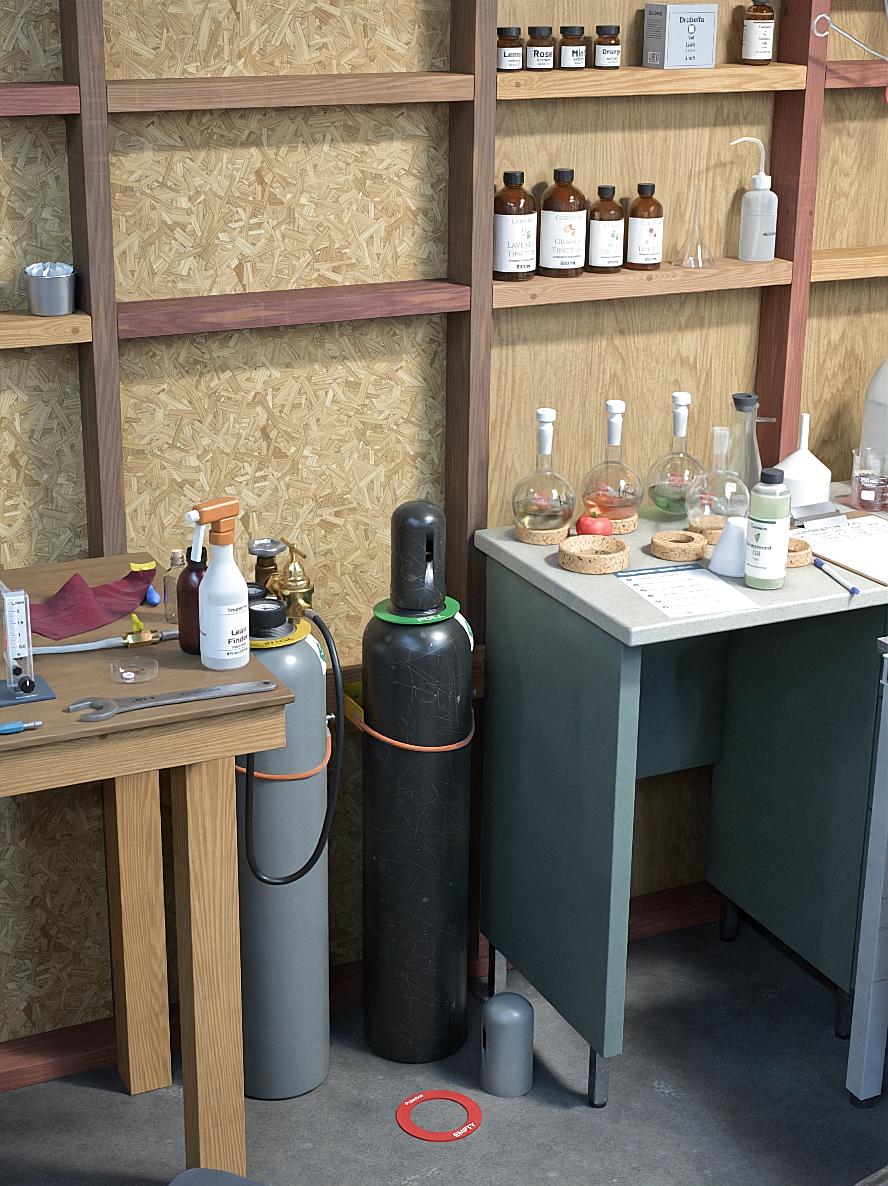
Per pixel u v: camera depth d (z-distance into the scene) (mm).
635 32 3095
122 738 2314
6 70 2694
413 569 2938
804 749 3218
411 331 3089
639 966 3488
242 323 2866
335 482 3114
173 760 2353
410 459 3160
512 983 3428
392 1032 3170
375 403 3101
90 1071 3156
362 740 3069
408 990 3135
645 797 3595
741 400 3185
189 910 2615
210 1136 2741
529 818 3133
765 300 3346
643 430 3339
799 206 3227
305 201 2944
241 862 2948
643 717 3359
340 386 3065
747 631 3328
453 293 3001
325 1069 3127
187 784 2549
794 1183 2896
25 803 3055
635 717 2826
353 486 3131
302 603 2743
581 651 2891
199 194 2869
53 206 2781
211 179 2870
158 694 2363
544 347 3203
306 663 2866
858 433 3545
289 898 2965
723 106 3208
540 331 3191
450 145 3010
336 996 3322
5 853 3067
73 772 2300
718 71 3081
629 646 2730
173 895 3224
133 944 3006
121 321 2786
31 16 2686
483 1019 3082
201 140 2845
